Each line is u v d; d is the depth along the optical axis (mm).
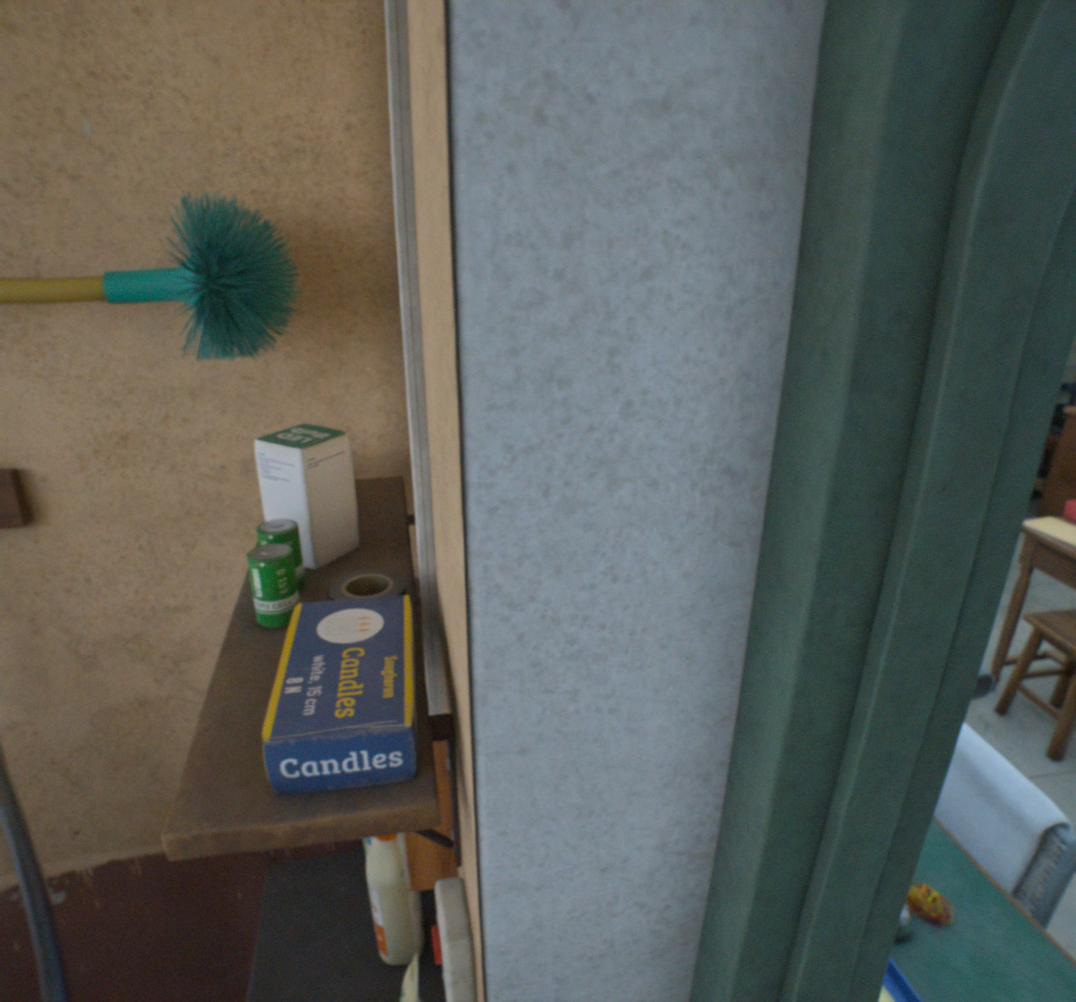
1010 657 2907
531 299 274
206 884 1109
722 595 347
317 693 417
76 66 691
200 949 1159
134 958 1135
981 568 317
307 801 391
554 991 440
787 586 316
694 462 316
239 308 674
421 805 391
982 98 232
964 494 283
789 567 313
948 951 1108
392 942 902
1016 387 283
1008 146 231
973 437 273
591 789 378
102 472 839
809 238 278
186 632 939
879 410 273
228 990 1208
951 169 242
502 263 267
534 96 247
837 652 317
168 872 1084
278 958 928
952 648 332
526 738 355
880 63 228
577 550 321
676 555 333
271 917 986
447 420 336
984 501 287
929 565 293
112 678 942
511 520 308
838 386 269
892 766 337
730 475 322
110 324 781
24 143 704
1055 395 289
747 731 364
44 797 989
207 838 369
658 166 265
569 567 323
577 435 300
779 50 258
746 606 353
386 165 781
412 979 725
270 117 738
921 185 242
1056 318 275
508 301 273
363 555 673
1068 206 257
